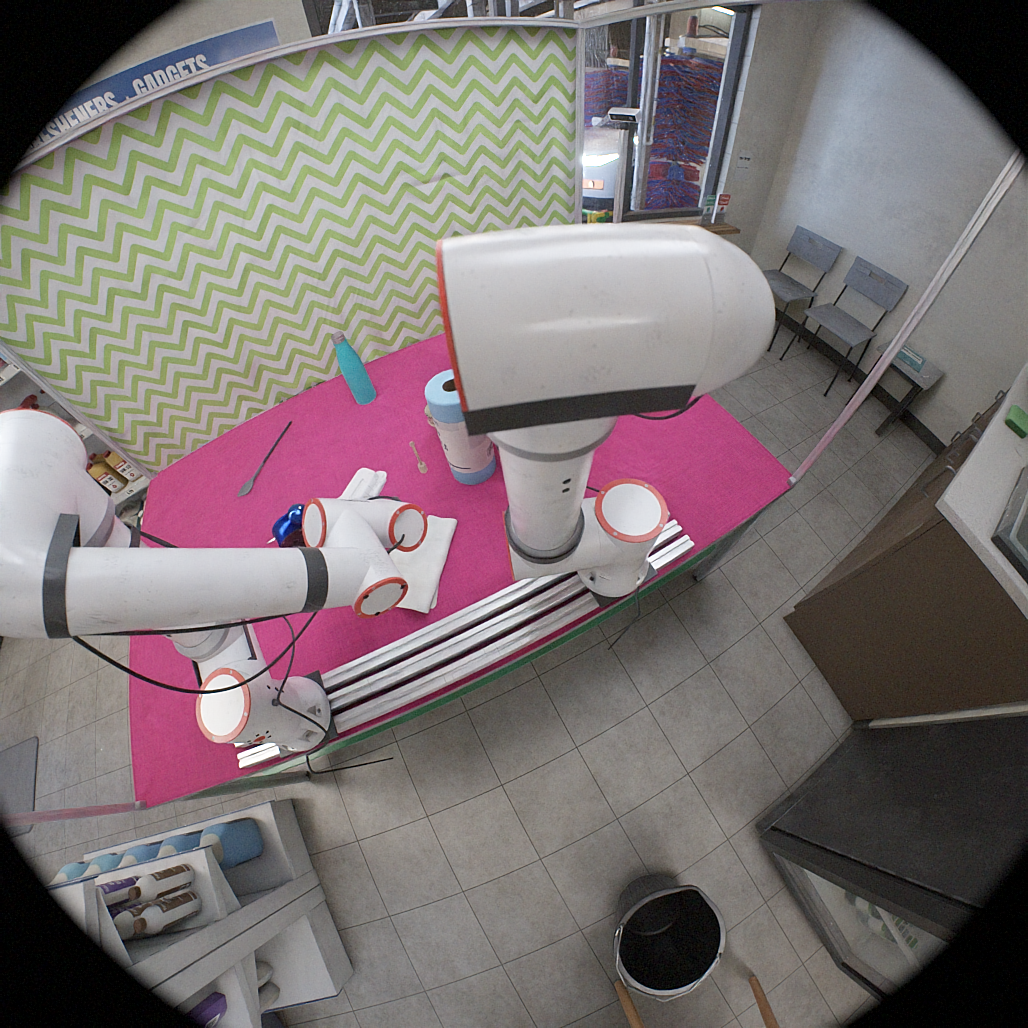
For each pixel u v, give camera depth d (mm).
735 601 1408
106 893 427
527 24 556
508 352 170
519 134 829
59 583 163
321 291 957
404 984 706
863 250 1642
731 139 1590
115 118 357
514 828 1026
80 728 1121
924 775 568
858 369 2093
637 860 932
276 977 610
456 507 872
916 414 1799
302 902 769
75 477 230
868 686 971
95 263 529
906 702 819
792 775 1011
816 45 1086
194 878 559
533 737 1199
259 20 567
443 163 824
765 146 1658
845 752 941
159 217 560
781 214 2021
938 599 671
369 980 706
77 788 957
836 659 1102
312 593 364
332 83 537
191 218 607
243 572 302
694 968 583
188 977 354
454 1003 673
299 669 676
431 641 684
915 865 383
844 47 988
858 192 1458
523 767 1143
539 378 183
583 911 849
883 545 888
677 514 825
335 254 890
